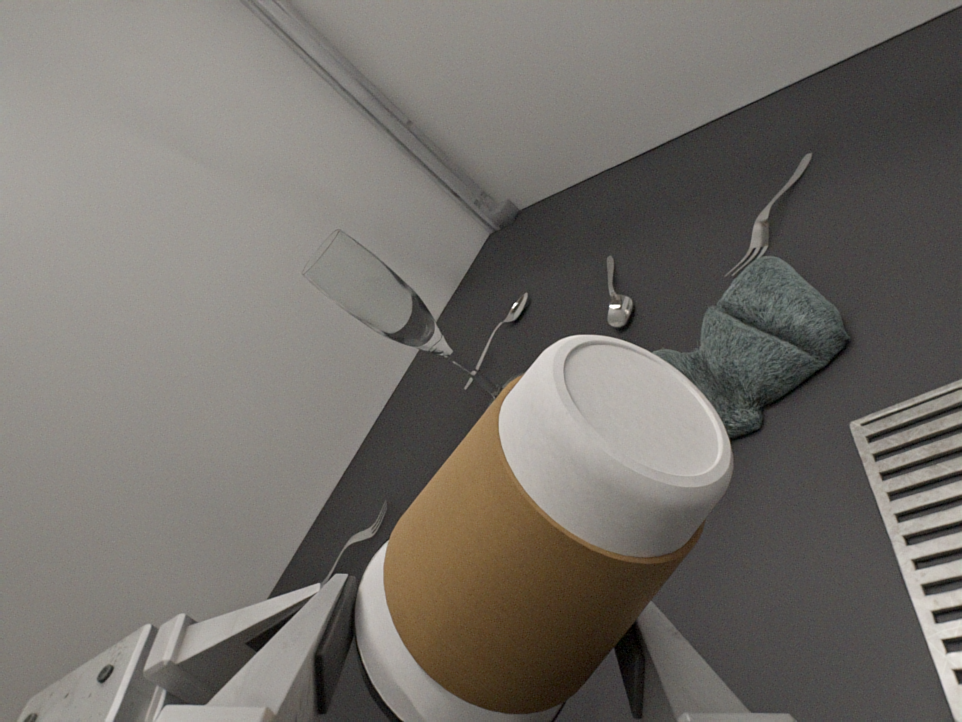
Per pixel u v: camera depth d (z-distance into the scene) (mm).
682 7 554
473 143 841
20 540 615
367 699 477
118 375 672
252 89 777
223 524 716
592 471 107
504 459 120
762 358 356
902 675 240
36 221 644
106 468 659
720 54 574
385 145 870
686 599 328
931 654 234
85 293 662
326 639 143
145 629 224
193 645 208
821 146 478
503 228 922
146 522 675
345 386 809
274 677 124
